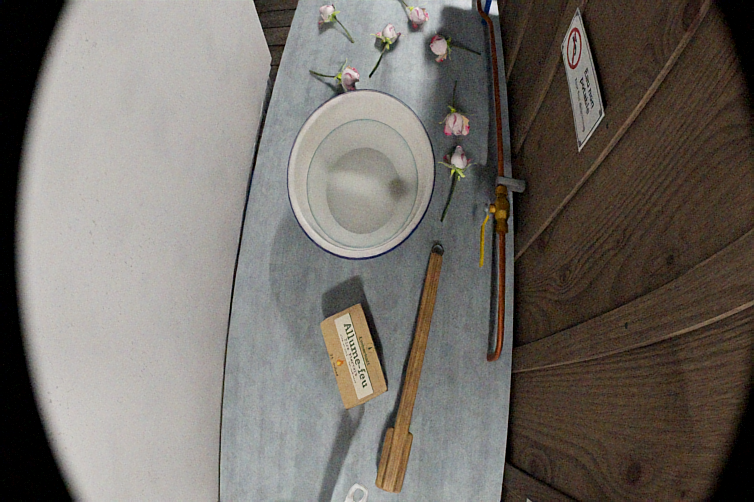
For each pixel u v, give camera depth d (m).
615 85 0.342
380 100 0.703
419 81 0.827
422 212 0.639
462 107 0.810
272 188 0.758
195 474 0.580
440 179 0.763
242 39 0.770
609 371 0.332
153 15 0.405
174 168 0.541
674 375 0.215
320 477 0.614
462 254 0.724
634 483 0.237
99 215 0.344
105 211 0.357
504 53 0.878
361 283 0.709
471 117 0.803
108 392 0.344
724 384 0.145
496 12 0.897
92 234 0.331
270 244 0.727
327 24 0.877
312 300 0.700
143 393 0.435
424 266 0.718
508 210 0.657
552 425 0.461
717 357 0.160
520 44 0.732
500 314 0.619
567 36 0.455
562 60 0.503
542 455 0.475
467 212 0.746
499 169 0.688
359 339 0.636
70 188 0.278
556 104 0.537
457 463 0.623
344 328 0.640
